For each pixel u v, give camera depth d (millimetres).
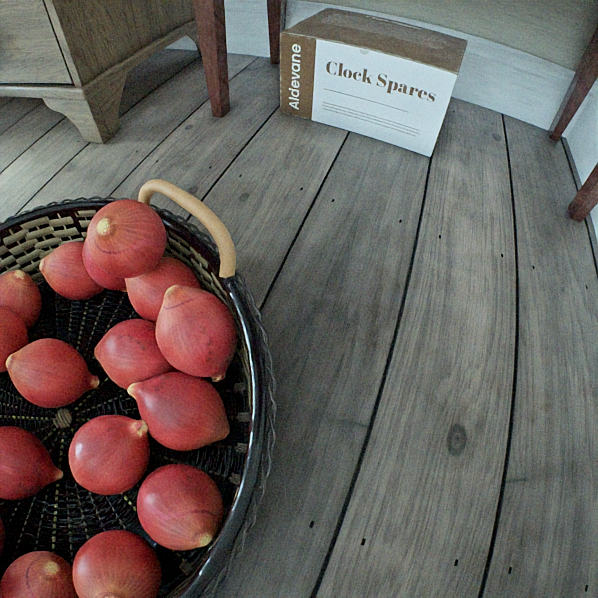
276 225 482
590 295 433
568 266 461
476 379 367
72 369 303
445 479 309
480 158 595
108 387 346
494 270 451
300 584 258
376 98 542
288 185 528
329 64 528
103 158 572
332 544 284
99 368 357
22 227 359
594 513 277
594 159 543
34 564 198
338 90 561
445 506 295
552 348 387
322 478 312
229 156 567
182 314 273
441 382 365
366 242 469
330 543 284
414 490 305
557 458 314
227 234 289
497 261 460
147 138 602
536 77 609
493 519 285
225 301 342
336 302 418
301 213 496
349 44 490
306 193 519
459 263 455
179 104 671
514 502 292
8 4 387
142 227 271
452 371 372
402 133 573
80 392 316
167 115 647
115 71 542
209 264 321
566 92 594
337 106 587
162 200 508
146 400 277
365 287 430
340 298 421
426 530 283
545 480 302
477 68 653
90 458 242
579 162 601
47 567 197
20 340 299
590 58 496
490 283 439
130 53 566
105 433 255
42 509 275
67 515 270
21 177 551
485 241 480
